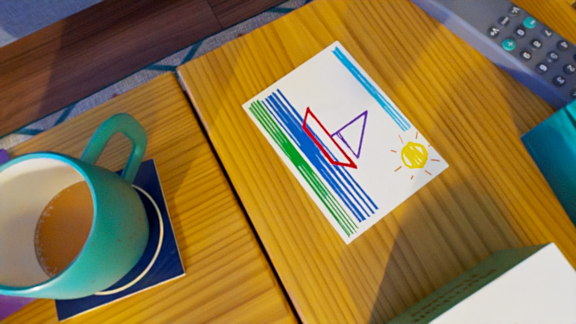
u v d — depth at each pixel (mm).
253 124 336
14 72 877
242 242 309
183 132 337
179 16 901
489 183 314
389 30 357
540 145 301
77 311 295
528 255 233
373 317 290
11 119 844
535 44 324
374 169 320
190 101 370
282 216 313
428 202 312
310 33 359
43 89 862
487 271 254
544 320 219
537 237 301
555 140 284
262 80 348
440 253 300
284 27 362
